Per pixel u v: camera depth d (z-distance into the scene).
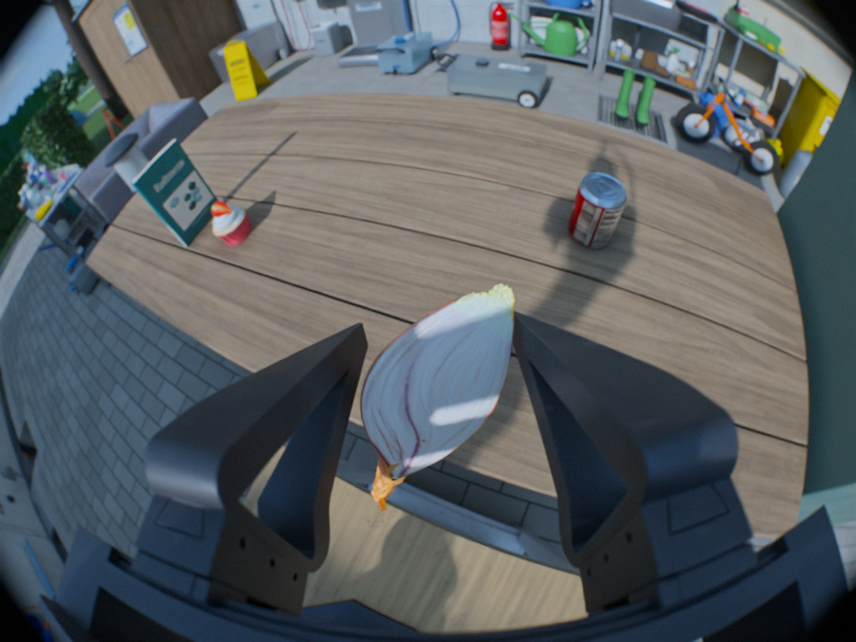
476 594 0.320
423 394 0.105
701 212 0.470
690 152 1.644
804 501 0.274
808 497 0.252
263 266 0.508
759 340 0.360
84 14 1.346
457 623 0.304
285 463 0.084
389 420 0.106
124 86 2.618
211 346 0.453
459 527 0.829
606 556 0.050
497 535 0.807
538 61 2.311
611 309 0.410
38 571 0.566
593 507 0.070
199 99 2.985
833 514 0.290
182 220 0.528
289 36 3.000
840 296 0.275
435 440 0.111
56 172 1.449
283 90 2.549
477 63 1.883
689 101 1.981
